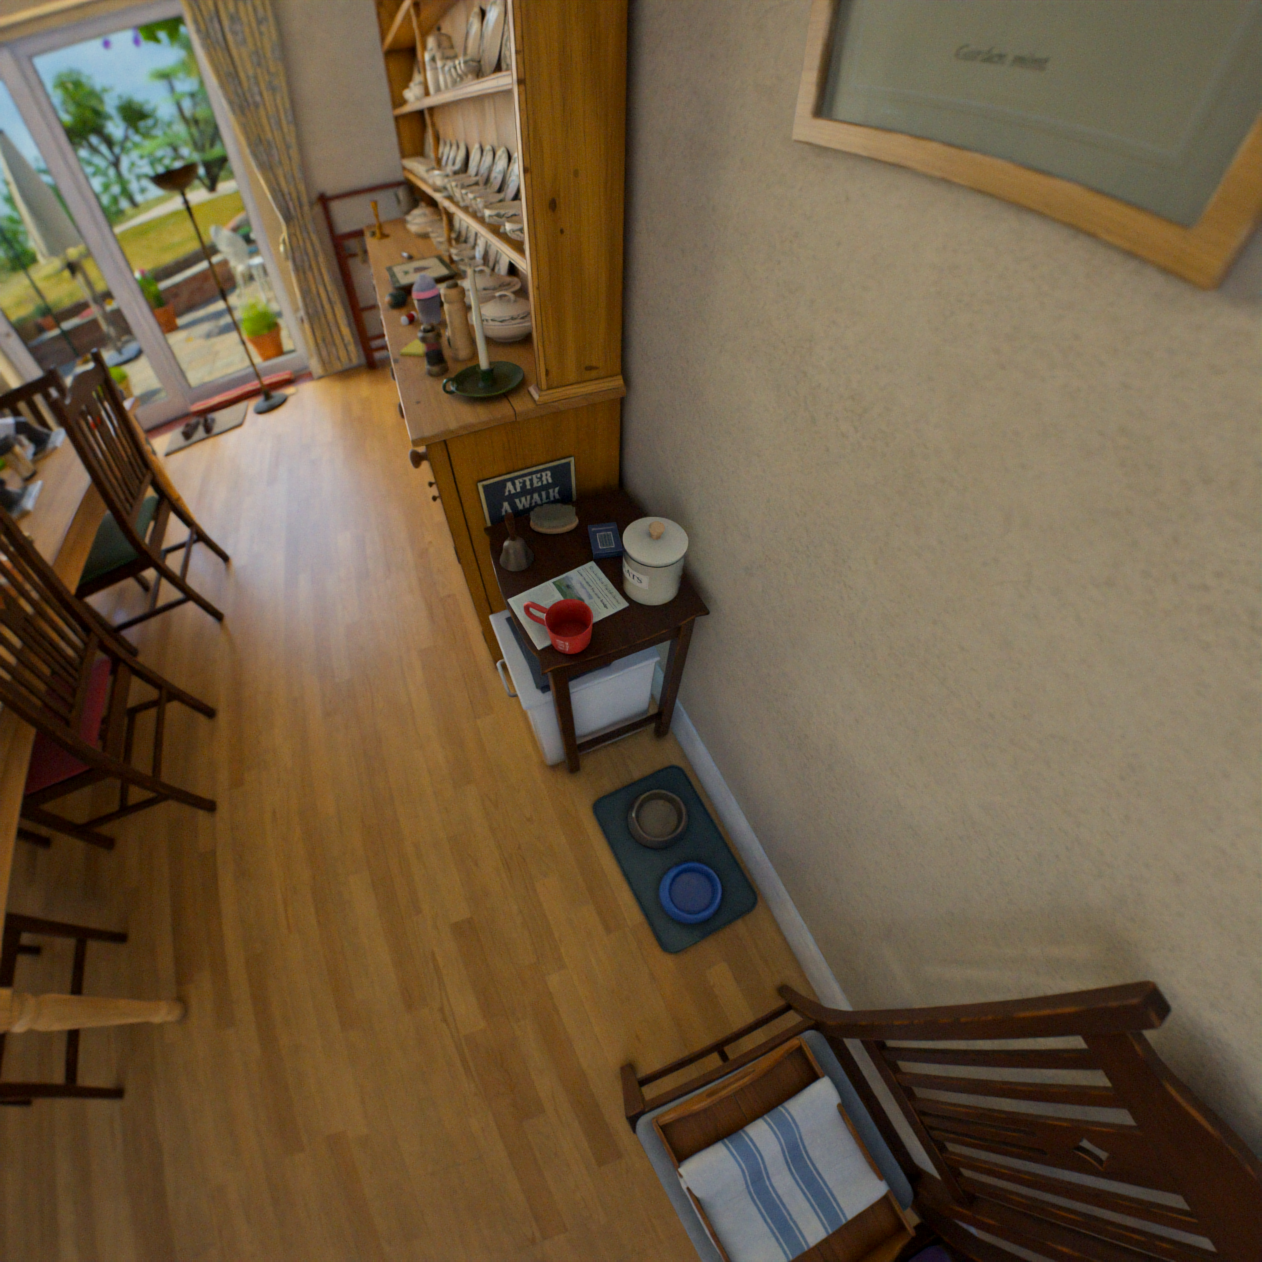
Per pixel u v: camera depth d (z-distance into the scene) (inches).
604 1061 41.30
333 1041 40.63
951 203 12.93
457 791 58.69
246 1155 32.16
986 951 21.80
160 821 53.12
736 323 26.86
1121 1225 10.66
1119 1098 11.35
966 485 17.31
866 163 14.97
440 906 50.44
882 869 30.07
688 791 58.99
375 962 46.19
